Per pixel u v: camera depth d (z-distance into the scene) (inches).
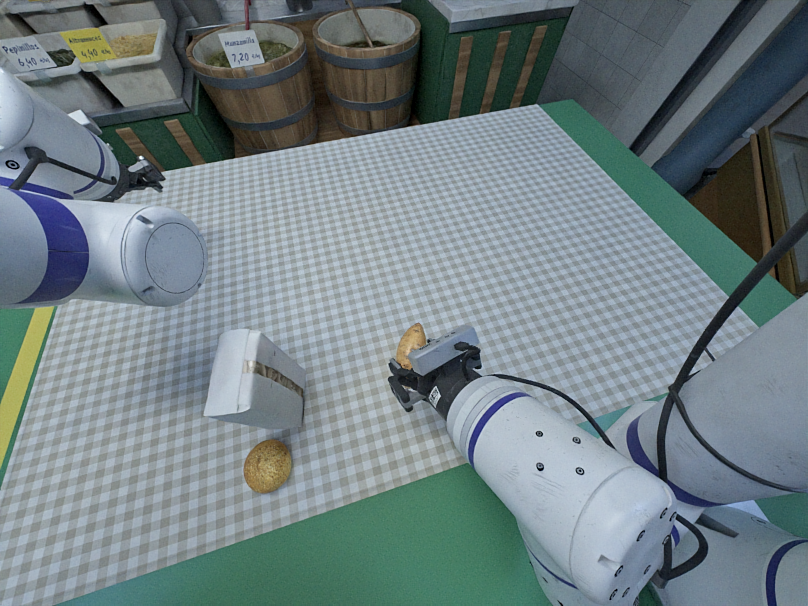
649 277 24.75
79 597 15.24
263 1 45.88
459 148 33.77
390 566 15.77
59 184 11.70
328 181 31.15
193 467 18.12
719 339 21.94
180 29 42.30
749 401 6.82
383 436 18.90
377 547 16.17
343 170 32.02
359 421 19.36
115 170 15.27
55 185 11.54
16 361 21.64
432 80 43.67
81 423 19.44
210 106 42.97
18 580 15.55
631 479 7.56
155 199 30.05
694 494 9.51
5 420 19.60
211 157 40.86
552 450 8.80
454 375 13.81
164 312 23.53
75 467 18.17
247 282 24.88
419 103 50.77
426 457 18.28
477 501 17.17
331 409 19.75
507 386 11.89
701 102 52.34
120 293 9.82
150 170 18.47
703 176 69.61
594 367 20.99
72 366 21.38
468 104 45.56
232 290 24.50
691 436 8.54
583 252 26.13
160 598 15.21
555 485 8.14
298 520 16.76
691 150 54.50
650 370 20.84
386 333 22.45
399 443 18.69
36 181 10.92
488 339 22.13
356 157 33.12
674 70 54.83
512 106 47.77
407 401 14.79
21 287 7.59
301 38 39.34
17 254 7.20
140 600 15.17
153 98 34.91
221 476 17.87
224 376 12.81
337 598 15.16
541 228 27.59
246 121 40.99
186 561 15.94
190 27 42.62
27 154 10.44
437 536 16.38
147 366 21.33
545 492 8.24
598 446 8.72
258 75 36.18
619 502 7.16
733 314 22.96
